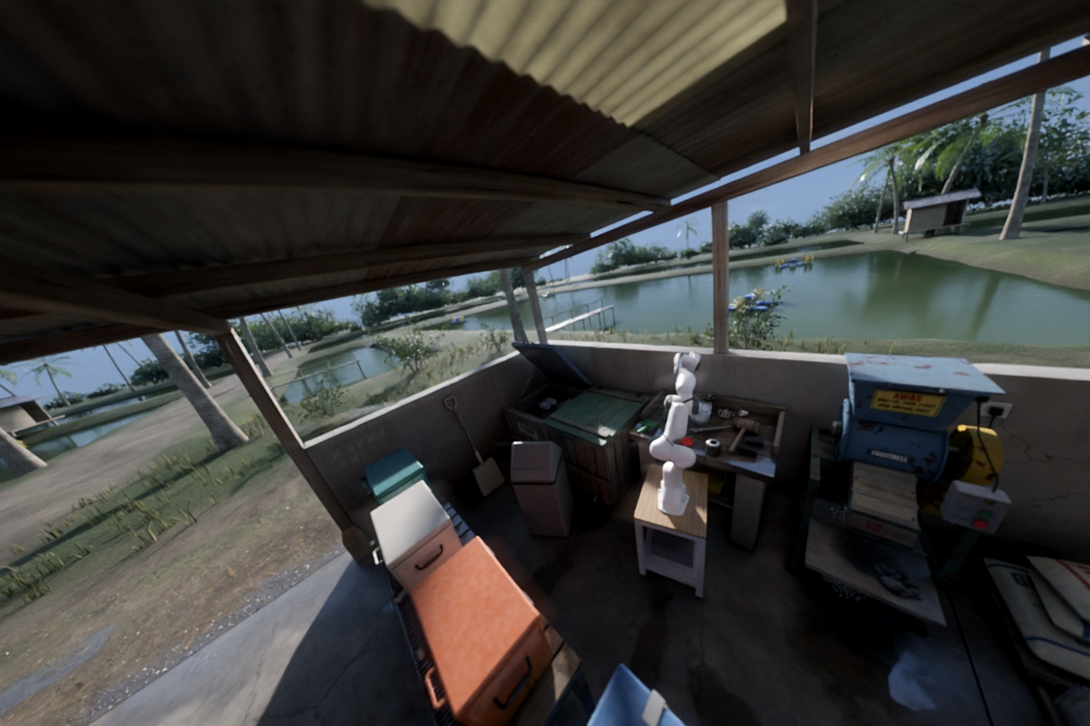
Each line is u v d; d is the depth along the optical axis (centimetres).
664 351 227.6
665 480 148.9
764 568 152.7
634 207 167.3
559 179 121.2
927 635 109.4
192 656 160.2
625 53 57.1
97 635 182.7
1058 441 100.0
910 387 95.7
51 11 25.9
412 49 43.8
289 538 251.9
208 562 238.0
